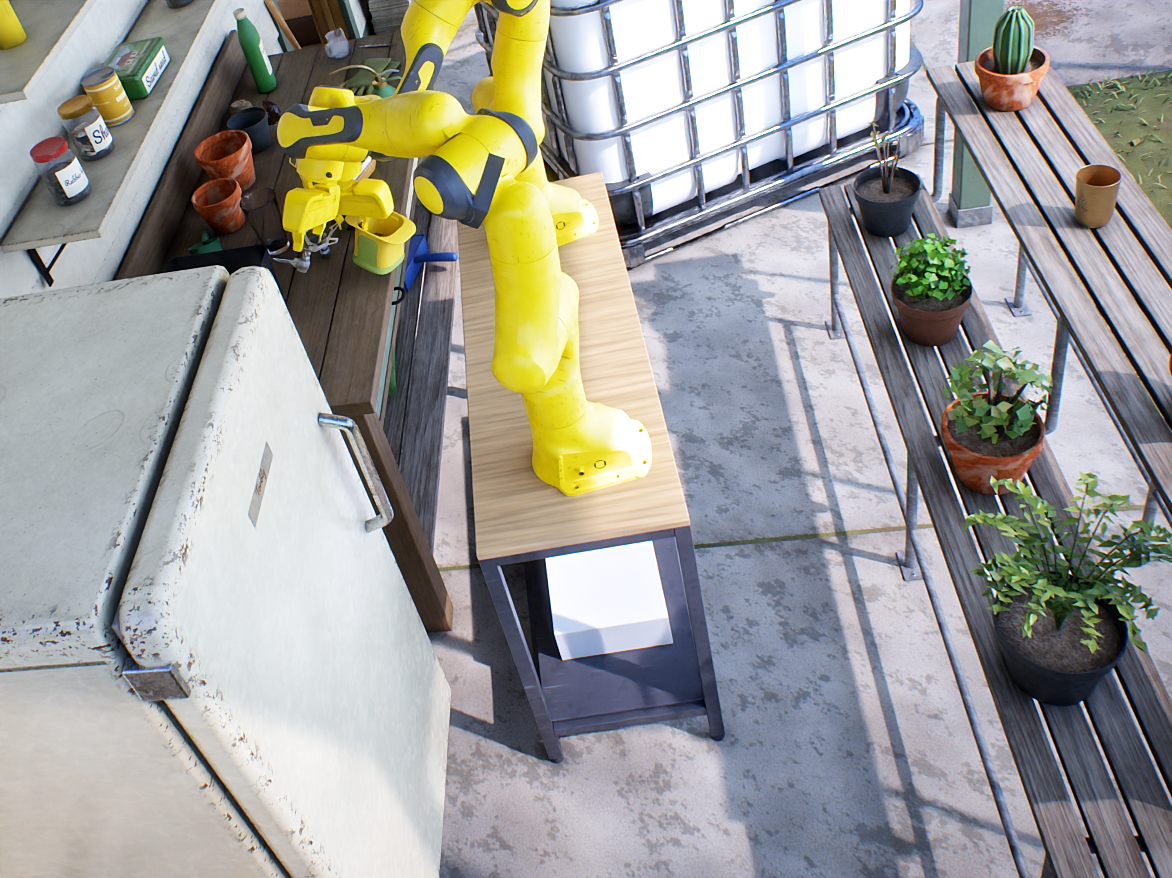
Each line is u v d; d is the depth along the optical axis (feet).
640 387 7.230
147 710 4.214
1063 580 5.797
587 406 6.618
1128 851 5.391
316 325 7.988
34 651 4.000
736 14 10.773
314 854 4.963
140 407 4.747
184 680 4.069
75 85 8.338
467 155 5.608
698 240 12.075
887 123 12.104
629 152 11.155
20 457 4.680
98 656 3.990
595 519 6.497
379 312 7.930
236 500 4.676
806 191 12.219
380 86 9.877
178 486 4.336
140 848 4.970
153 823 4.803
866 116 11.995
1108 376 6.309
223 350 4.937
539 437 6.622
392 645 6.557
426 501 9.216
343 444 6.208
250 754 4.458
